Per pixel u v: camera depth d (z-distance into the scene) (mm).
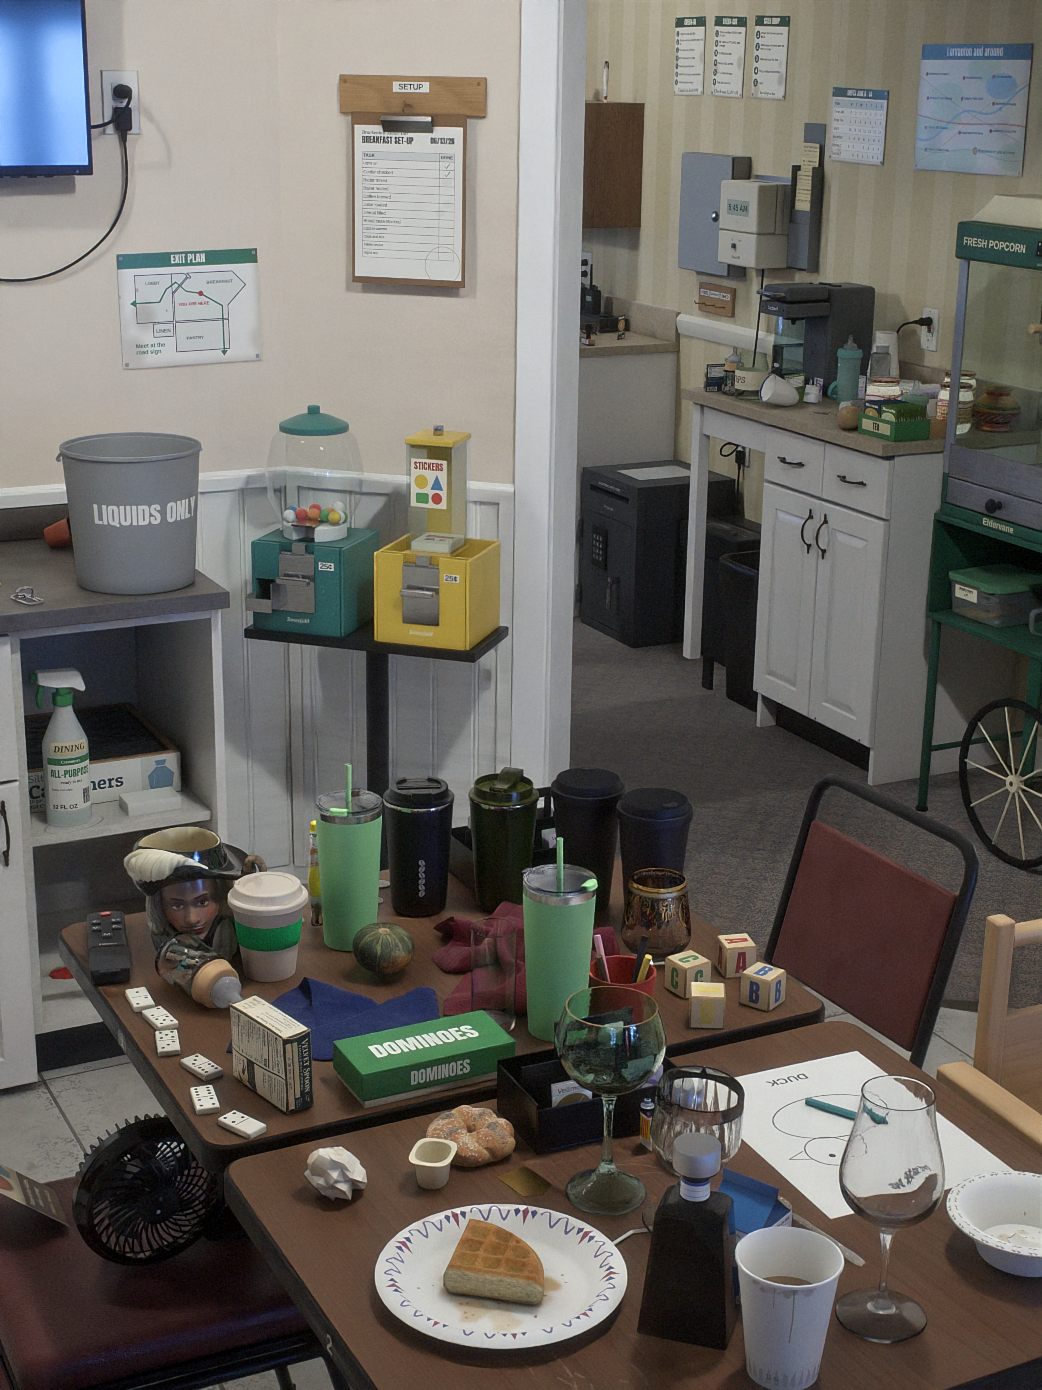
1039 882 4674
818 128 5874
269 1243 1885
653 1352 1728
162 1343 2221
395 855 2569
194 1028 2288
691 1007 2299
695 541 5885
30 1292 2286
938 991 2611
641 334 6882
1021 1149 2061
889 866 2711
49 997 3754
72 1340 2202
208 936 2434
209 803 3729
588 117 6636
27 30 3558
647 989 2289
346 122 3854
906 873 2683
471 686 4105
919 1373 1706
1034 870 4743
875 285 5731
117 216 3790
